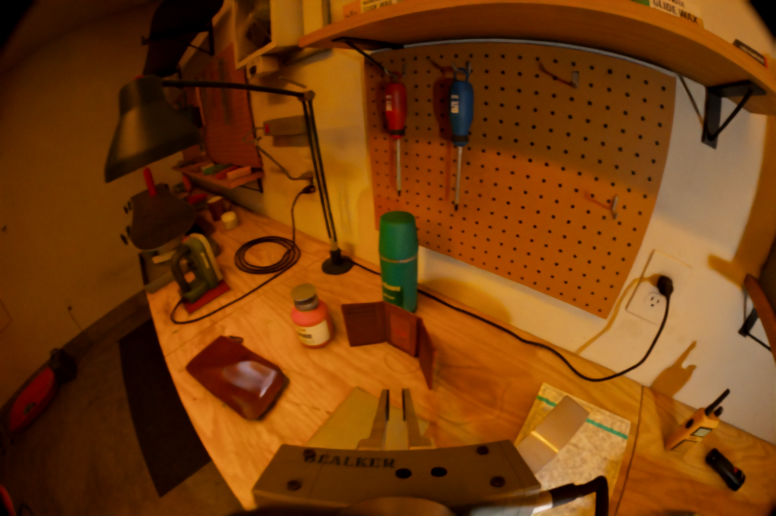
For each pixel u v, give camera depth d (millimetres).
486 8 177
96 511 472
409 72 394
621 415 334
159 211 912
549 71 263
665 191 244
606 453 285
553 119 298
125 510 591
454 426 380
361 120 543
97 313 1572
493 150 382
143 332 1706
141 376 1356
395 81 420
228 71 747
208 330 558
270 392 415
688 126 175
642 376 369
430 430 378
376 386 449
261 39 484
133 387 1269
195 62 961
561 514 231
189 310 605
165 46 701
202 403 403
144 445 962
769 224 107
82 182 1183
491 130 367
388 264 501
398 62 394
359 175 632
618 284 336
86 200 1266
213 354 464
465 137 366
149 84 187
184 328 561
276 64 557
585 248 354
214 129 1050
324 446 356
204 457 1004
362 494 88
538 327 505
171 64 995
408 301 552
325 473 101
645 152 230
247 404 381
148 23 984
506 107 333
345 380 460
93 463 720
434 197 500
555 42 243
